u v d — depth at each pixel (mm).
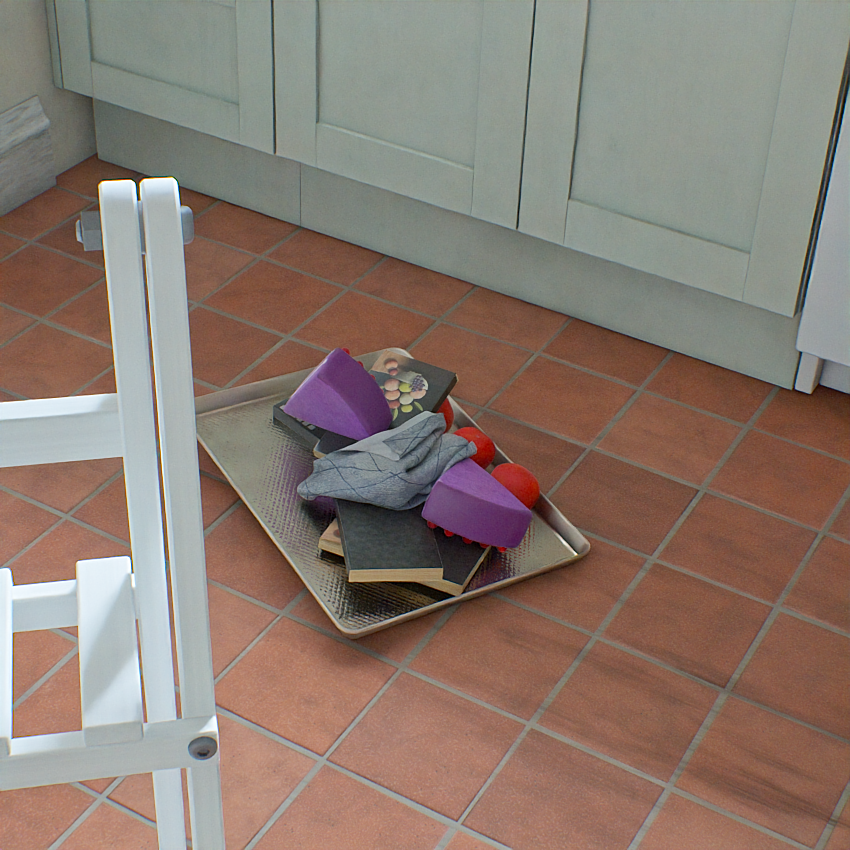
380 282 2376
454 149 2200
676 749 1658
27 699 1679
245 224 2501
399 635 1778
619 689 1724
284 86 2286
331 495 1877
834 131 1912
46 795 1577
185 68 2376
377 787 1604
